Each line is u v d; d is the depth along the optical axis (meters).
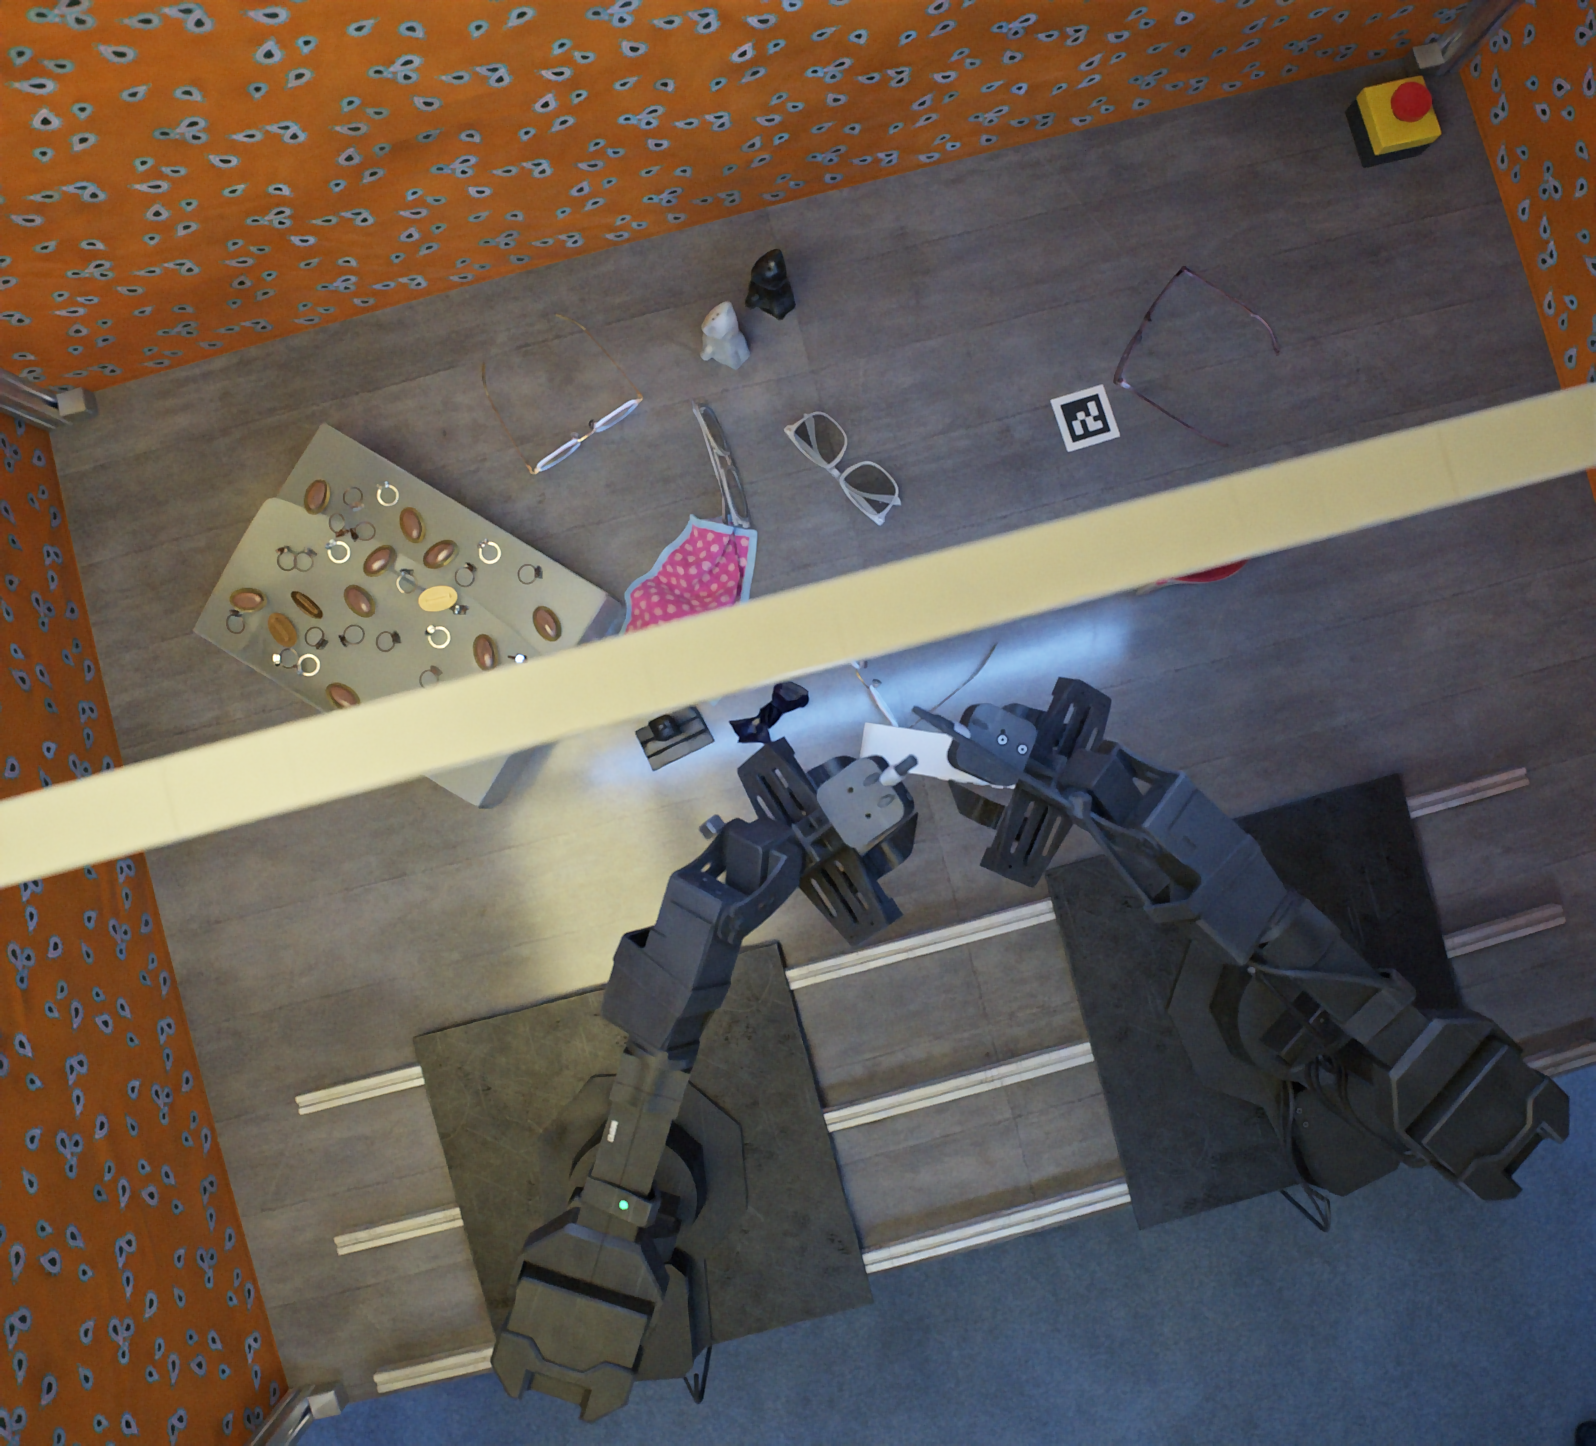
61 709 1.251
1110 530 0.565
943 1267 2.096
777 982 1.308
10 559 1.226
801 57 1.083
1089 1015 1.308
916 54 1.127
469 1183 1.298
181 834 0.558
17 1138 1.011
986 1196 1.325
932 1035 1.332
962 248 1.369
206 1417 1.152
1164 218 1.371
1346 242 1.371
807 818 0.863
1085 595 0.564
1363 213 1.372
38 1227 1.004
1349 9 1.236
